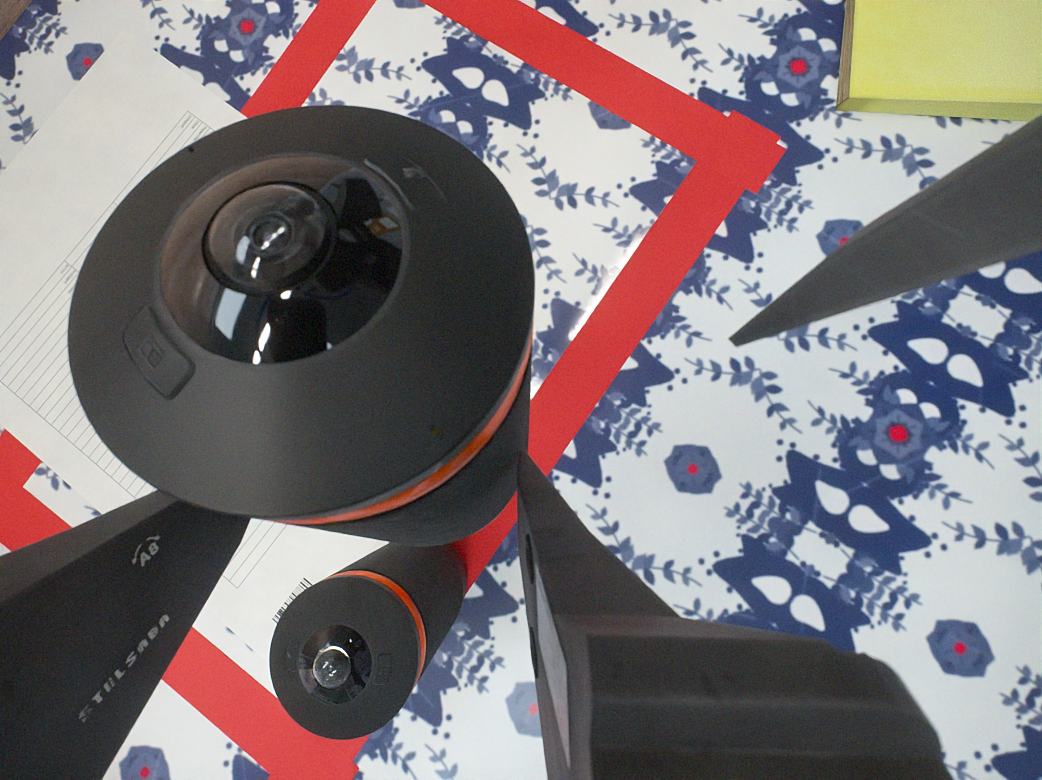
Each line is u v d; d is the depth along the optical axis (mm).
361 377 66
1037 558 334
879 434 350
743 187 377
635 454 361
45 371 404
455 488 90
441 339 69
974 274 357
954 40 358
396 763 351
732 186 378
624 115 391
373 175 74
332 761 354
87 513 389
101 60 432
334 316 65
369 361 66
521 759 345
